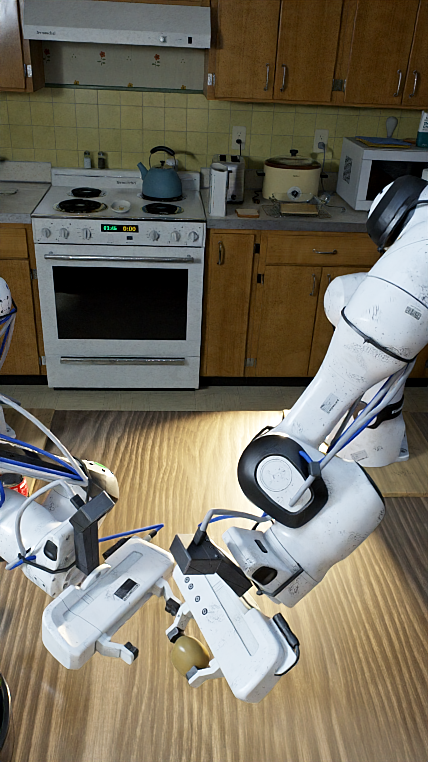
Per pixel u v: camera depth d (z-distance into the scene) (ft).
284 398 10.628
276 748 2.561
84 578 2.891
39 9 8.339
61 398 10.295
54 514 3.084
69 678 2.791
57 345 9.869
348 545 2.395
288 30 8.834
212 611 2.511
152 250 9.226
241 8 8.663
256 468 2.395
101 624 2.548
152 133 10.419
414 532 3.723
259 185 10.894
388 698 2.778
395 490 3.996
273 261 9.523
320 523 2.381
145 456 4.258
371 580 3.378
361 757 2.545
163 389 10.620
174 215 9.187
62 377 10.175
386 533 3.705
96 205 9.333
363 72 9.165
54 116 10.189
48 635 2.496
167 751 2.530
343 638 3.044
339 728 2.647
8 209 9.054
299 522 2.373
